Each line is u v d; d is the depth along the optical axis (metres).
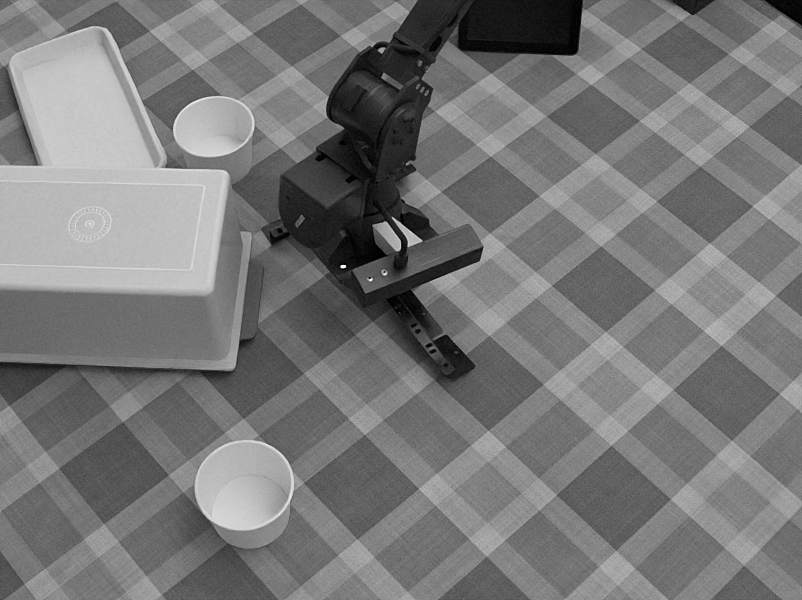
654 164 1.374
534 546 1.117
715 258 1.301
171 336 1.171
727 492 1.147
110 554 1.111
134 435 1.181
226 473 1.136
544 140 1.393
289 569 1.105
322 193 1.092
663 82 1.446
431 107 1.421
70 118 1.411
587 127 1.405
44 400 1.202
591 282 1.283
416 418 1.192
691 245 1.310
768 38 1.491
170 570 1.103
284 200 1.120
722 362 1.228
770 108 1.424
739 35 1.493
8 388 1.209
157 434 1.182
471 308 1.264
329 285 1.280
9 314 1.151
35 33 1.495
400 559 1.110
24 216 1.157
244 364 1.226
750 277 1.287
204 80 1.446
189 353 1.196
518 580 1.099
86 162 1.373
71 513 1.134
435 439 1.179
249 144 1.330
